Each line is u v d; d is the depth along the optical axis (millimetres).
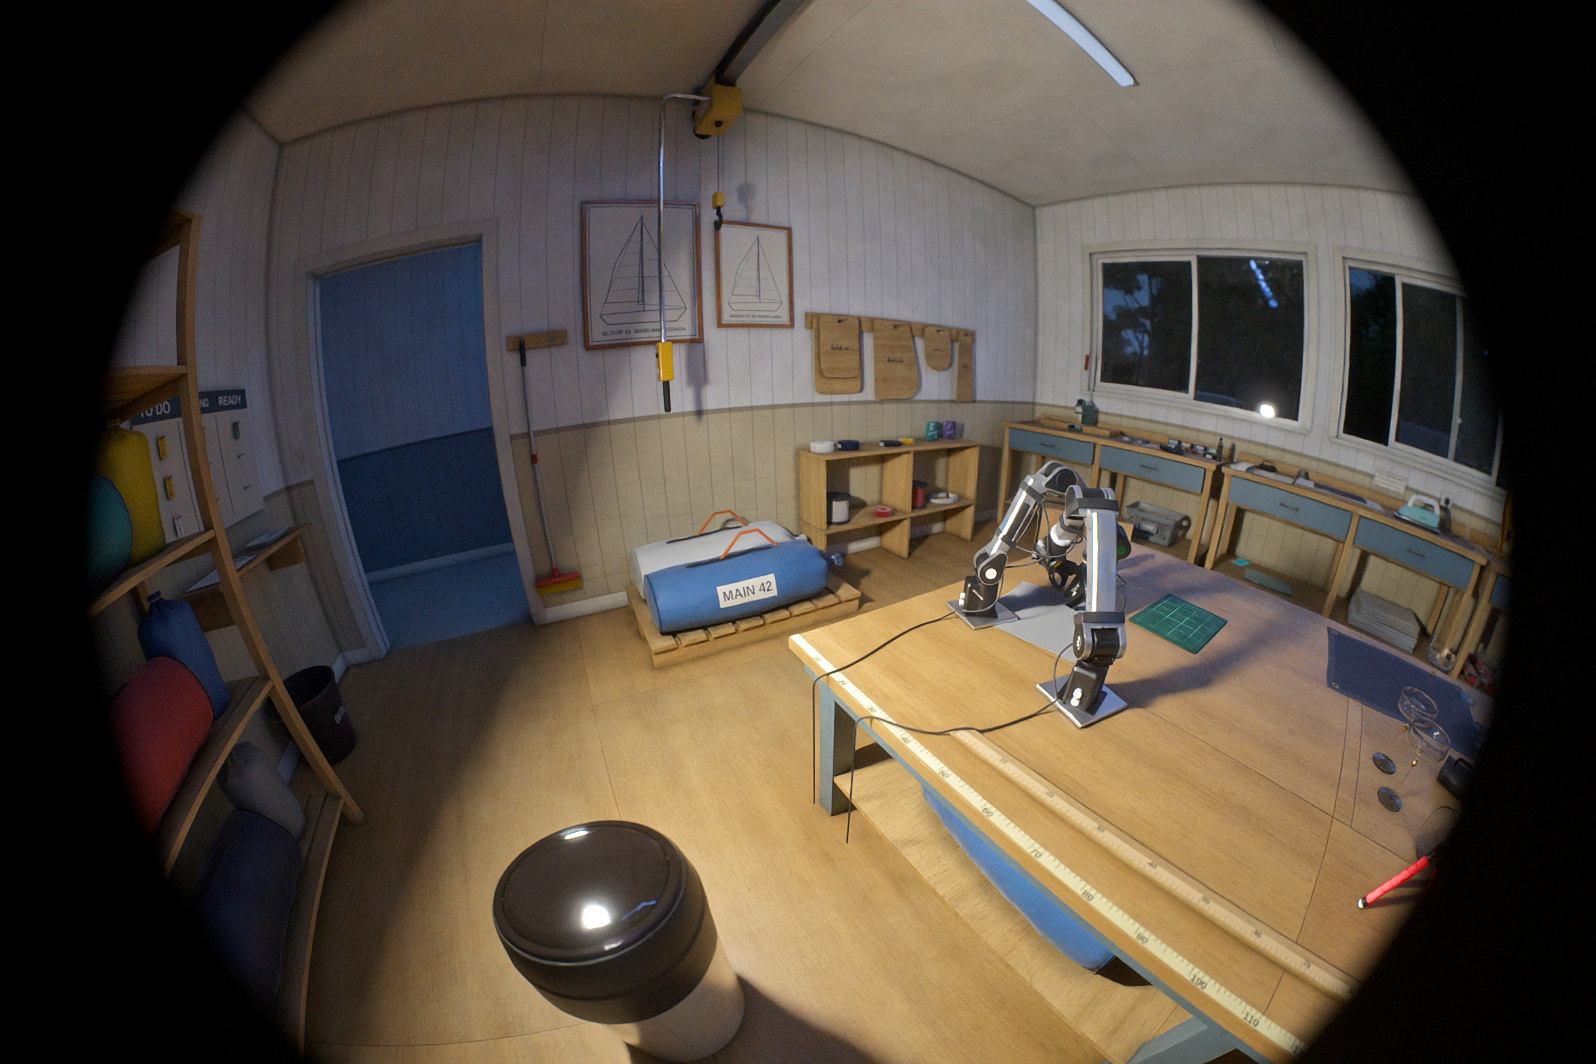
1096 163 2086
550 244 1774
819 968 800
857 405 2914
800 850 1138
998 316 3289
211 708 480
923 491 3099
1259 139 1062
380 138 1086
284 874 506
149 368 289
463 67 983
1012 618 1102
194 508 723
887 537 3262
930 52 1327
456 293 2581
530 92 1360
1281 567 2092
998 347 3384
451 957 670
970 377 3251
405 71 825
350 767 1171
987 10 957
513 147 1477
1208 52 691
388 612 2386
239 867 385
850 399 2875
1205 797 509
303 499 1482
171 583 587
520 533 2148
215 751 448
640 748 1518
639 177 1844
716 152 1963
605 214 1833
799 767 1449
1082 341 3199
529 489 2120
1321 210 1161
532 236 1716
